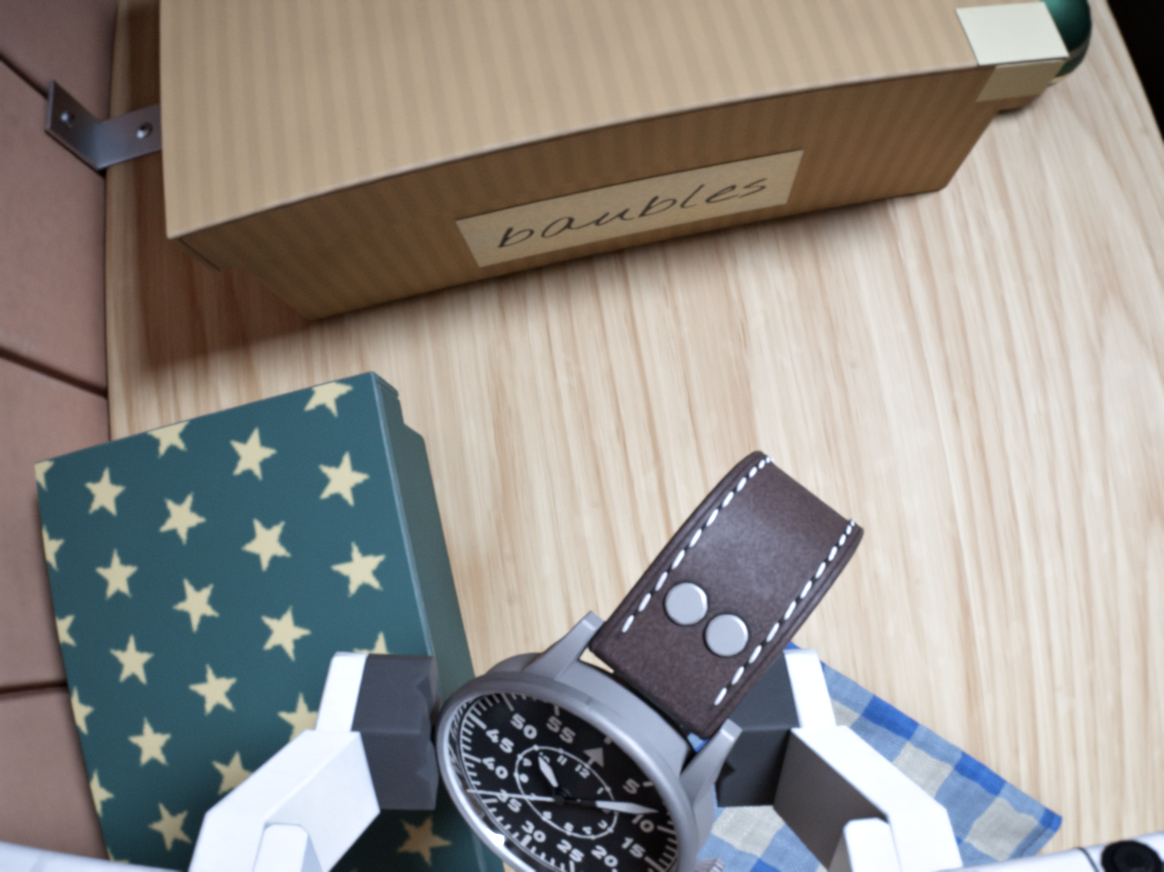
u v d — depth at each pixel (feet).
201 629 0.904
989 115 0.964
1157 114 3.734
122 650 0.908
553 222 1.067
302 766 0.385
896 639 1.107
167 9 0.894
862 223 1.186
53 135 1.164
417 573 0.910
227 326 1.235
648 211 1.089
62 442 1.135
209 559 0.914
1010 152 1.185
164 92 0.877
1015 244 1.166
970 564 1.112
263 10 0.881
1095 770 1.056
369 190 0.862
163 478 0.931
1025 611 1.097
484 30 0.855
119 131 1.293
